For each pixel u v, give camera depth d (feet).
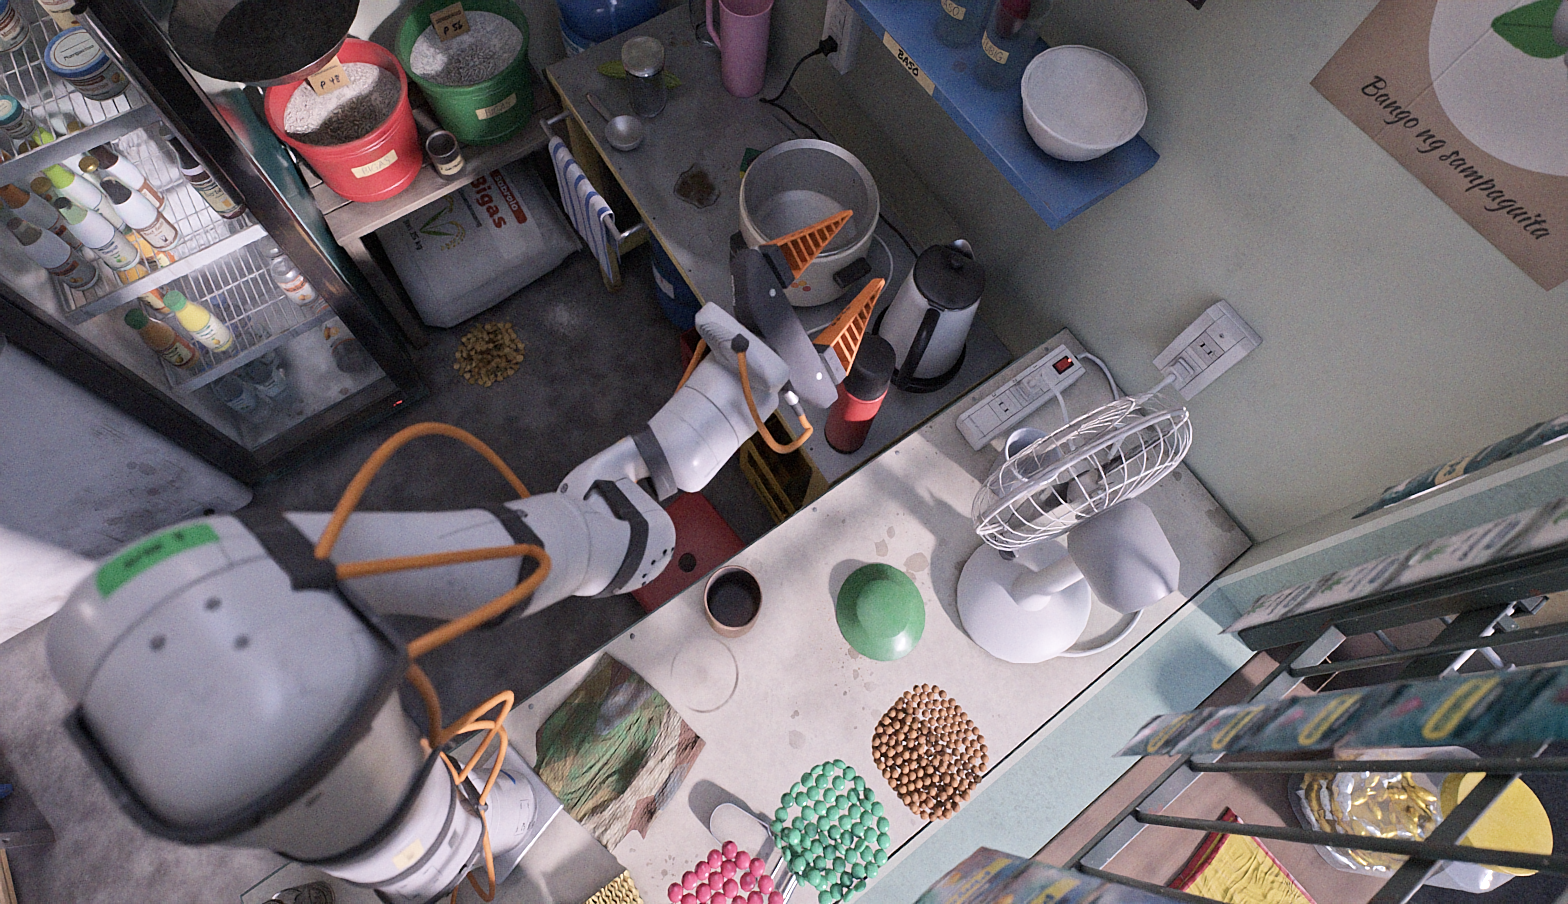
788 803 2.592
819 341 2.256
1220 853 3.023
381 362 6.041
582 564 1.589
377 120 5.568
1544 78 1.947
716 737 3.144
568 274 7.542
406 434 1.285
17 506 5.030
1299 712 1.262
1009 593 3.286
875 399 3.623
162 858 5.562
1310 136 2.501
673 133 5.020
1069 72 2.980
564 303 7.416
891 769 2.628
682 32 5.365
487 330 7.279
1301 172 2.580
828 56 4.493
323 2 3.996
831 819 2.582
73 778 5.741
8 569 5.408
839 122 4.935
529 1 6.350
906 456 3.637
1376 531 2.626
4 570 5.393
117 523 5.696
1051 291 3.944
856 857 2.541
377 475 6.705
